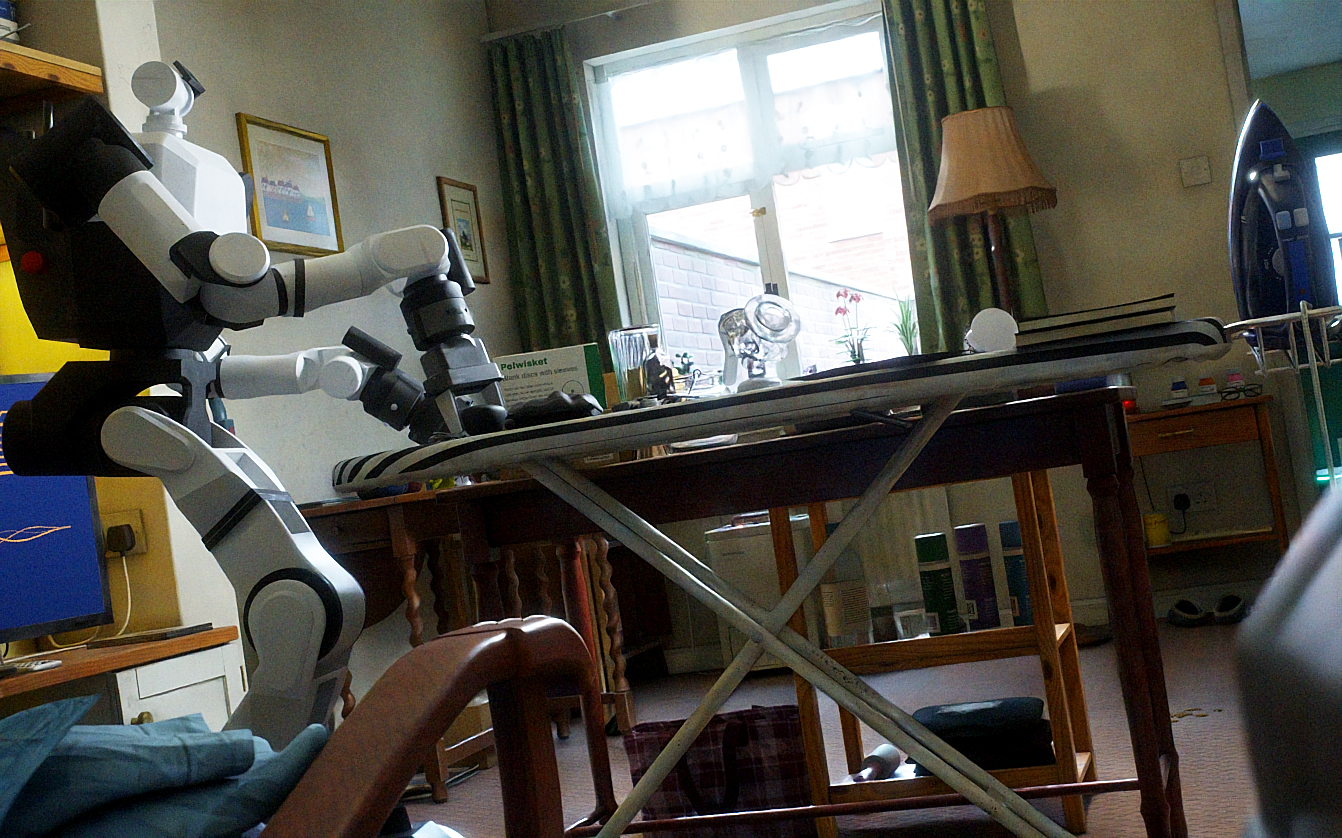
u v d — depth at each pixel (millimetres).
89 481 2943
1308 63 9600
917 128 5663
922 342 5735
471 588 5364
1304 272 2074
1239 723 3649
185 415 2522
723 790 3128
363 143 5260
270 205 4660
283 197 4732
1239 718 3704
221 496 2486
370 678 4795
